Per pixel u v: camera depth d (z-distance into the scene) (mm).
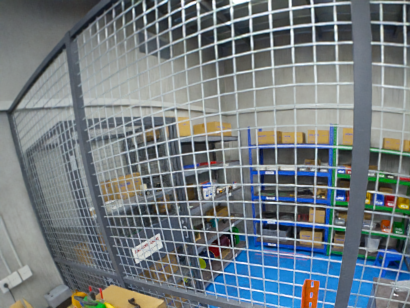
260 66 2707
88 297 823
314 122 2977
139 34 1421
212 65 2598
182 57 2035
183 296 908
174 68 2001
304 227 3696
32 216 1148
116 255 975
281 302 2615
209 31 2084
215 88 2846
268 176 3709
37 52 746
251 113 3198
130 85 1589
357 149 427
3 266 988
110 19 1067
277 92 2884
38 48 738
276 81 2786
